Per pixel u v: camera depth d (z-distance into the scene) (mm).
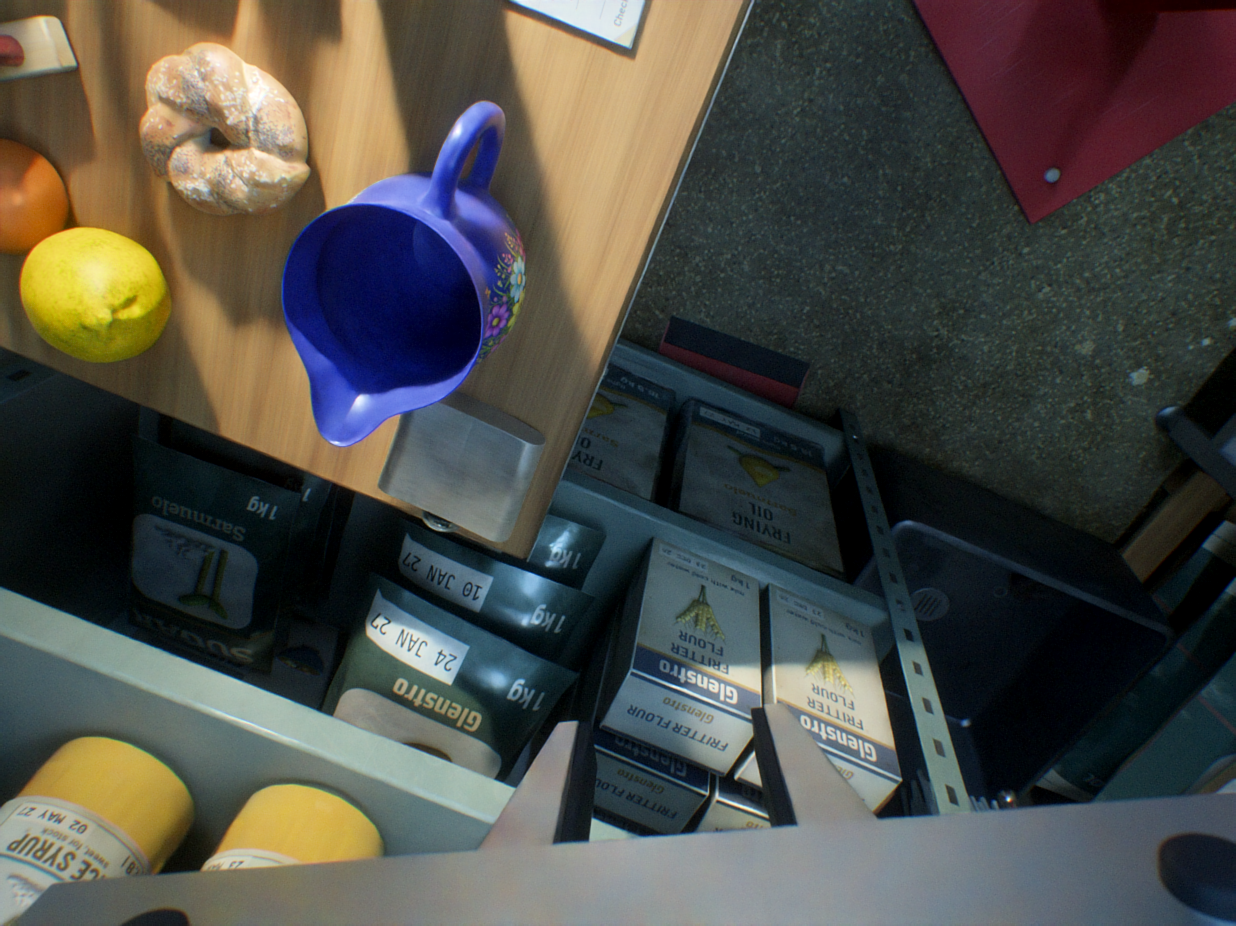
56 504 866
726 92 1125
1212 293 1155
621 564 884
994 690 1454
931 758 690
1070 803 1459
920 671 790
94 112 456
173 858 519
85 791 474
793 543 966
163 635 828
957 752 1429
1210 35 1003
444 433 494
